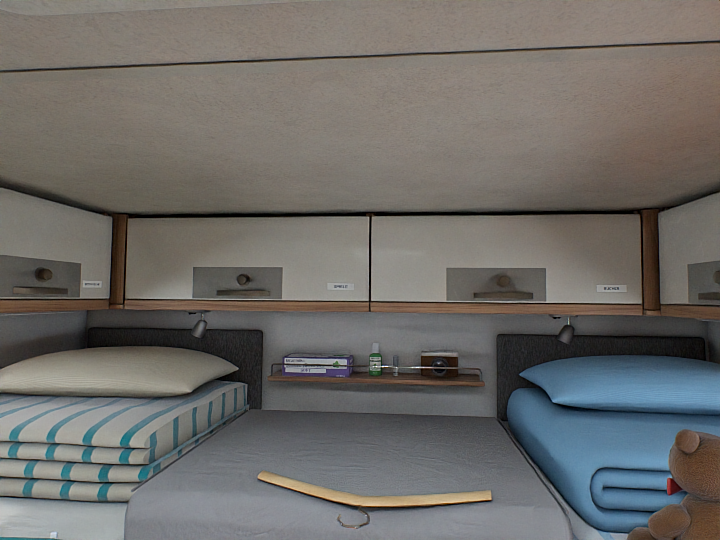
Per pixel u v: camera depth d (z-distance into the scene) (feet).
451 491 2.667
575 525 3.029
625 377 3.675
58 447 3.341
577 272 4.254
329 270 4.476
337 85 1.832
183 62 1.663
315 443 3.523
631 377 3.668
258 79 1.788
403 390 5.415
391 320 5.471
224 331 5.567
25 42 1.541
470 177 3.203
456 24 1.418
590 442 3.079
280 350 5.580
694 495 2.440
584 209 4.301
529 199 3.892
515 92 1.880
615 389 3.605
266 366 5.586
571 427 3.346
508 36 1.480
